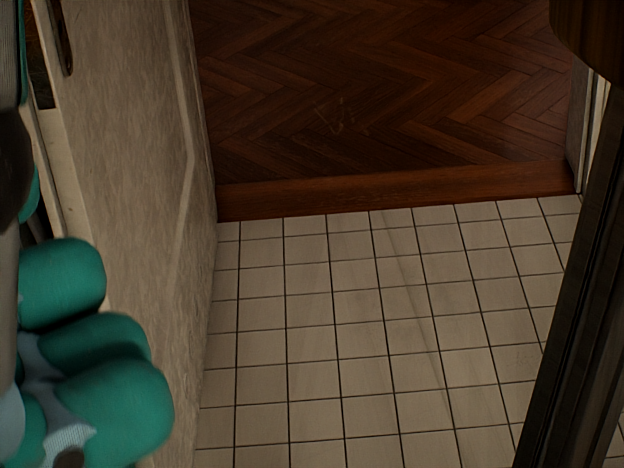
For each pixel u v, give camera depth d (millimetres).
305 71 2903
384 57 2940
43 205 2100
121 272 1294
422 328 2009
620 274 585
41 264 187
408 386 1885
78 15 1143
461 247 2206
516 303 2047
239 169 2514
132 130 1474
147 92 1603
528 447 692
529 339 1961
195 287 1905
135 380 164
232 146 2603
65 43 1063
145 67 1596
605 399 647
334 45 3024
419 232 2259
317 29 3120
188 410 1739
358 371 1925
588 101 2178
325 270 2175
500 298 2063
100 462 159
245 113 2733
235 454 1780
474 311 2037
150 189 1588
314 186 2423
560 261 2147
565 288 627
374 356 1958
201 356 1926
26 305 184
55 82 1033
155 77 1680
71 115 1090
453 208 2323
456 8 3181
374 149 2545
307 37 3079
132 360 169
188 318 1802
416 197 2358
